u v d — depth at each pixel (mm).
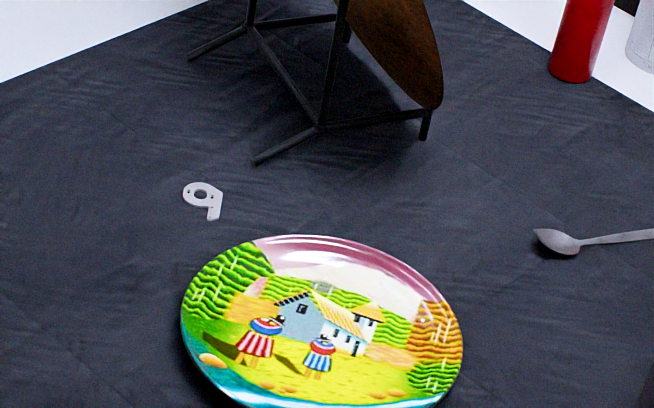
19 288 1438
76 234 1510
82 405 1334
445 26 1925
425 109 1696
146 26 1824
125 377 1368
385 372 1406
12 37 1766
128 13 1843
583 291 1555
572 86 1858
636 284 1577
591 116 1812
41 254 1480
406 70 1616
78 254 1487
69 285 1451
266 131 1692
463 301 1516
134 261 1491
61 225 1517
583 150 1754
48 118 1653
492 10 1975
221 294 1451
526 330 1496
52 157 1601
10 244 1484
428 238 1586
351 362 1409
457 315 1498
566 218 1648
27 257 1473
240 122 1699
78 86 1707
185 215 1558
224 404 1359
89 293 1446
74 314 1421
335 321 1450
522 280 1555
